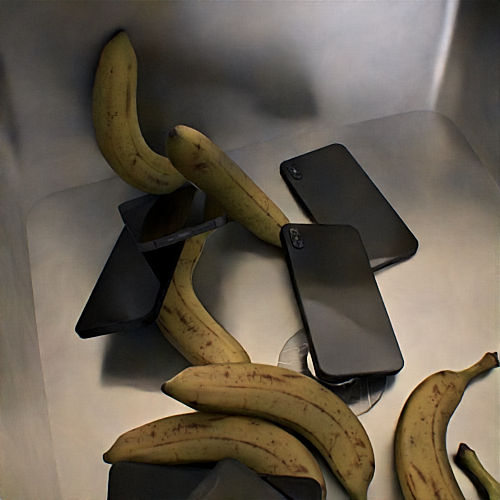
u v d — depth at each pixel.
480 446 0.455
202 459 0.434
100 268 0.560
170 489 0.416
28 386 0.442
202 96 0.575
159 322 0.491
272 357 0.506
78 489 0.446
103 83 0.496
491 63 0.555
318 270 0.518
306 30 0.548
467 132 0.634
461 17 0.566
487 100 0.580
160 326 0.492
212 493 0.402
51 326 0.527
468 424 0.466
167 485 0.417
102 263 0.563
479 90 0.589
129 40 0.494
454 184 0.605
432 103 0.658
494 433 0.460
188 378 0.422
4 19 0.456
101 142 0.526
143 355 0.510
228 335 0.479
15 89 0.509
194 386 0.418
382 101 0.643
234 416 0.441
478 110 0.601
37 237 0.582
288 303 0.534
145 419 0.478
